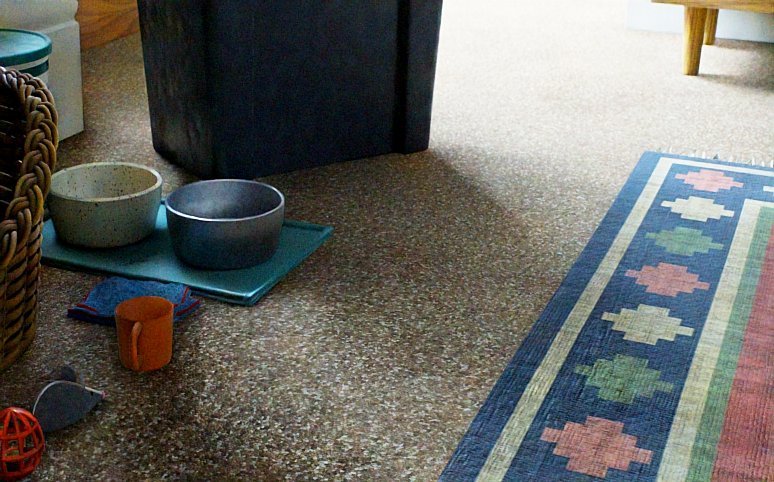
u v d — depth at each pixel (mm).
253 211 1271
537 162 1554
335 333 1062
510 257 1242
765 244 1276
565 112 1792
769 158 1596
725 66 2112
